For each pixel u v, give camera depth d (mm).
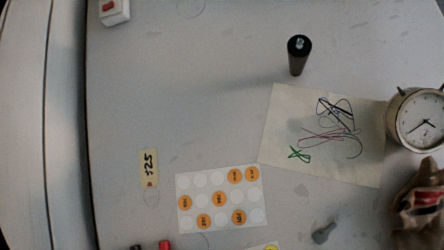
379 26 449
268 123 427
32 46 392
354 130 412
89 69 480
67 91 471
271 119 428
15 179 314
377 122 410
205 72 456
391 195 387
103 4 471
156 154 431
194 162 423
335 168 402
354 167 400
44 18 428
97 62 482
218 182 413
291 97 433
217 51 463
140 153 433
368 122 413
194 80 455
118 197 421
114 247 403
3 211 273
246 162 416
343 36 450
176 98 450
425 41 436
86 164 485
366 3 461
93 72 478
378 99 421
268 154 416
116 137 444
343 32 451
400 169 394
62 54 472
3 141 305
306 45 348
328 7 465
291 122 424
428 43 435
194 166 422
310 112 424
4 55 323
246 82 446
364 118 415
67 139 447
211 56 462
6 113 319
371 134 409
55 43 455
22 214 310
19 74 356
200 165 421
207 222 400
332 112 421
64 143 437
